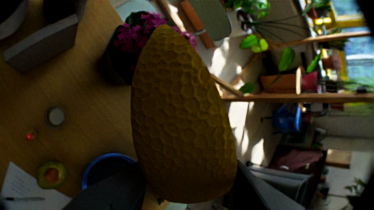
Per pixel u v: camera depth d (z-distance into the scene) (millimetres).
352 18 1141
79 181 391
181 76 101
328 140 2277
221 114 101
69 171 378
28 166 311
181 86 99
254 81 2123
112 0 1131
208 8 668
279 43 1857
